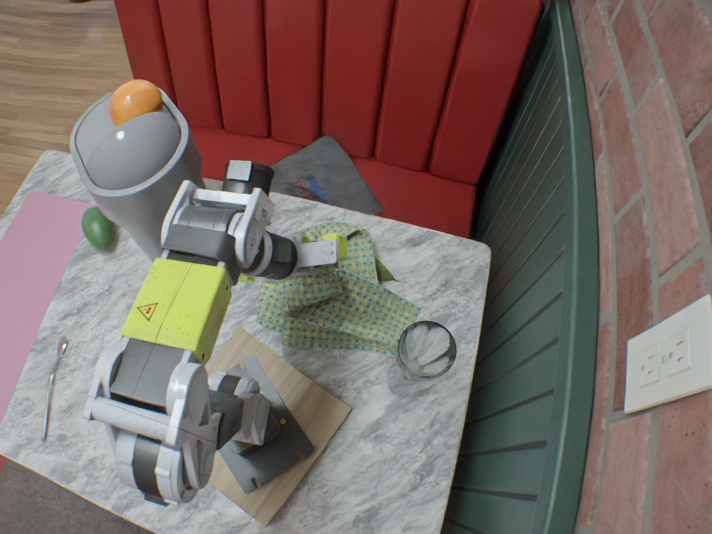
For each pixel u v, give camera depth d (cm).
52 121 189.6
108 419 26.1
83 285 73.2
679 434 25.2
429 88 99.3
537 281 64.3
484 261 79.7
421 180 122.6
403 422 66.8
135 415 26.3
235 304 73.6
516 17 78.5
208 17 95.2
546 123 76.2
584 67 62.3
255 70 105.2
